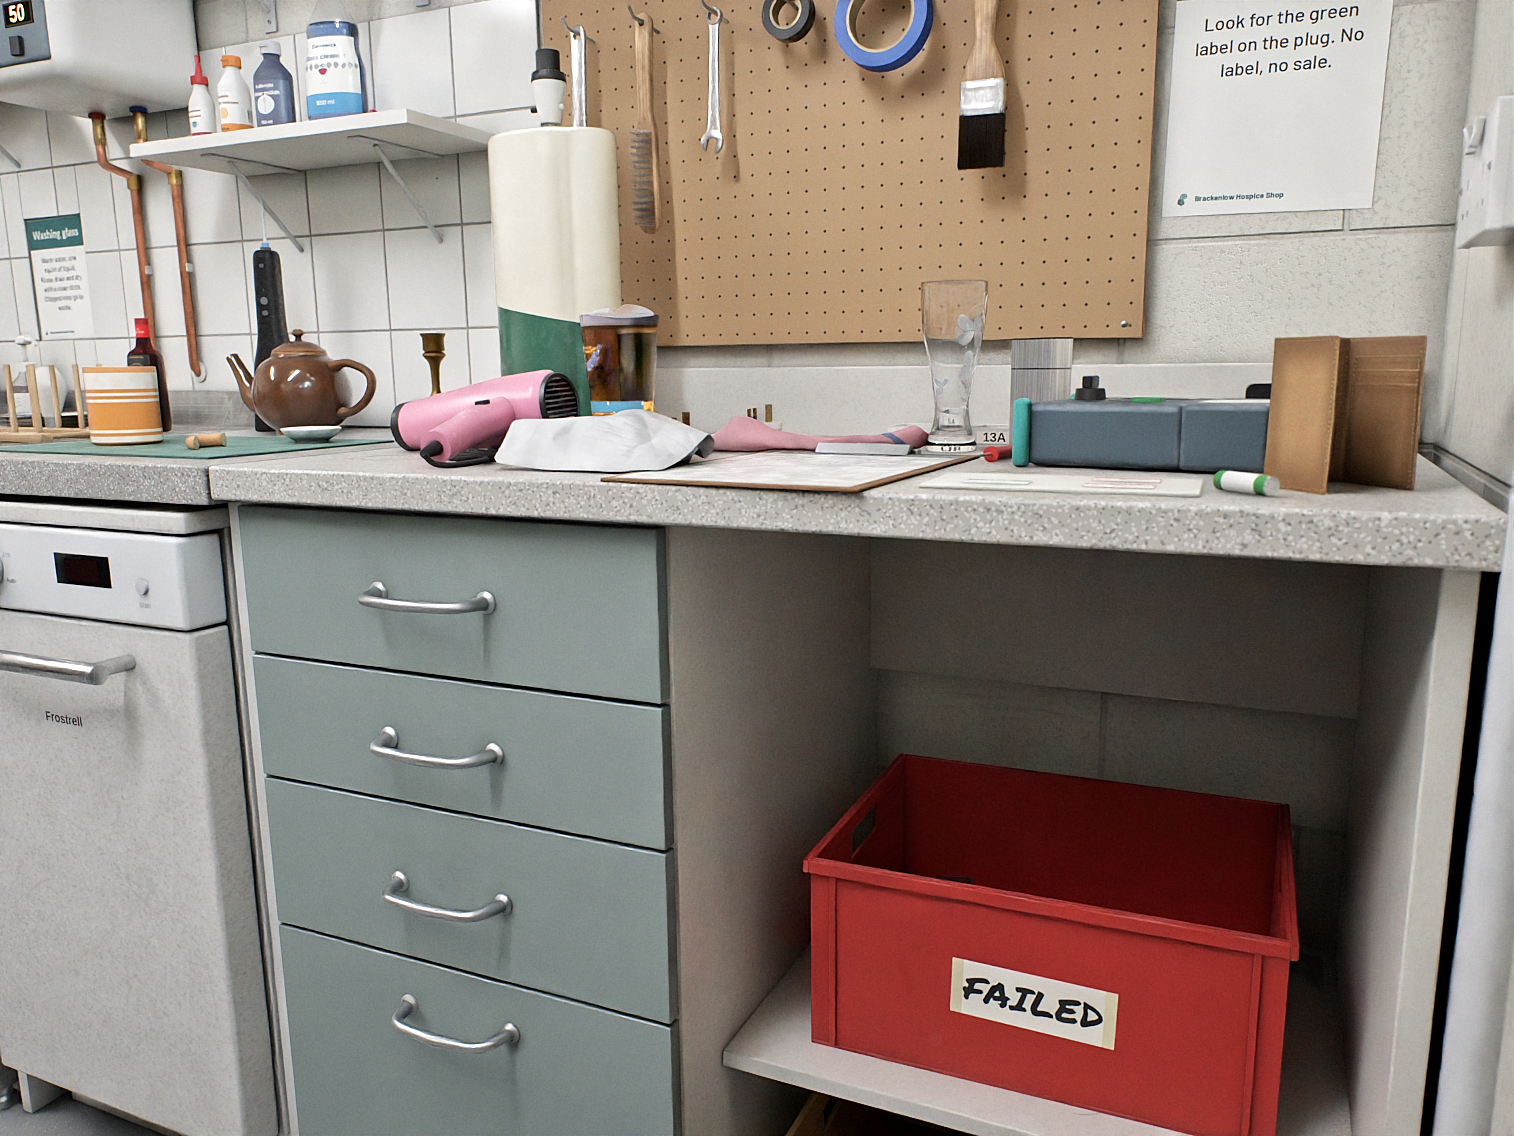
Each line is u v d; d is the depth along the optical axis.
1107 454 0.971
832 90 1.372
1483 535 0.672
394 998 1.168
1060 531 0.775
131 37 1.685
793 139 1.403
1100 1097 1.019
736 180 1.444
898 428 1.290
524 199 1.345
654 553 0.944
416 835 1.115
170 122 1.855
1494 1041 0.527
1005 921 1.026
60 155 1.977
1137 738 1.376
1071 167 1.274
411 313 1.717
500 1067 1.122
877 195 1.371
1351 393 0.844
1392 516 0.690
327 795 1.157
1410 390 0.791
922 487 0.849
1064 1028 1.021
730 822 1.108
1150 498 0.772
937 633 1.426
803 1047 1.125
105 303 1.994
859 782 1.464
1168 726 1.358
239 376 1.664
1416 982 0.768
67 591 1.227
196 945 1.246
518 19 1.553
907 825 1.393
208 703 1.188
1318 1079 1.066
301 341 1.631
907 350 1.412
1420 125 1.149
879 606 1.453
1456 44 1.125
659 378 1.545
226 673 1.206
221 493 1.110
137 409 1.386
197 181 1.853
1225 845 1.243
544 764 1.032
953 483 0.853
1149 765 1.376
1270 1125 0.961
